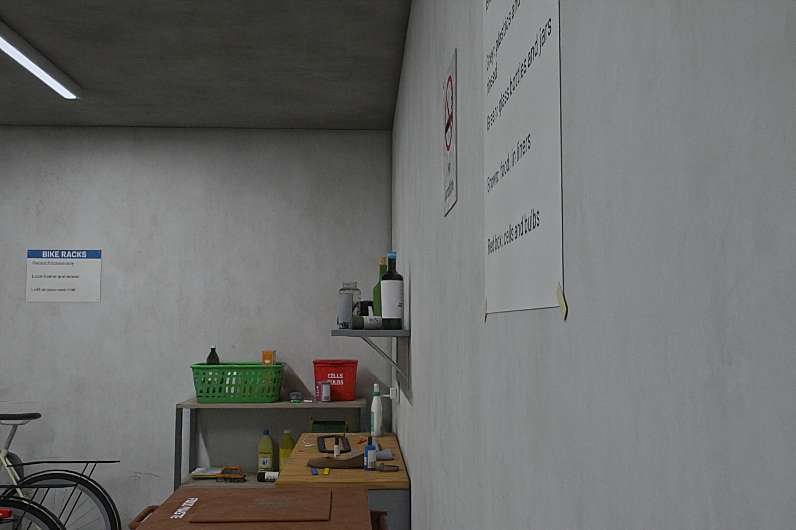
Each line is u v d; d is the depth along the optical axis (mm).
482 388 1099
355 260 4606
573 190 627
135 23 3021
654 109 453
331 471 2871
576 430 615
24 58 3255
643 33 471
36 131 4574
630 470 490
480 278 1122
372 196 4640
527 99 800
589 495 579
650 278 458
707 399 381
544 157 723
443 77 1660
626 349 499
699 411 390
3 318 4484
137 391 4489
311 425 4285
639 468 475
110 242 4546
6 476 4419
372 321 2845
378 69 3561
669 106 431
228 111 4265
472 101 1214
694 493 396
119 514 4433
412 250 2683
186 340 4524
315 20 2989
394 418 4135
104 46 3271
